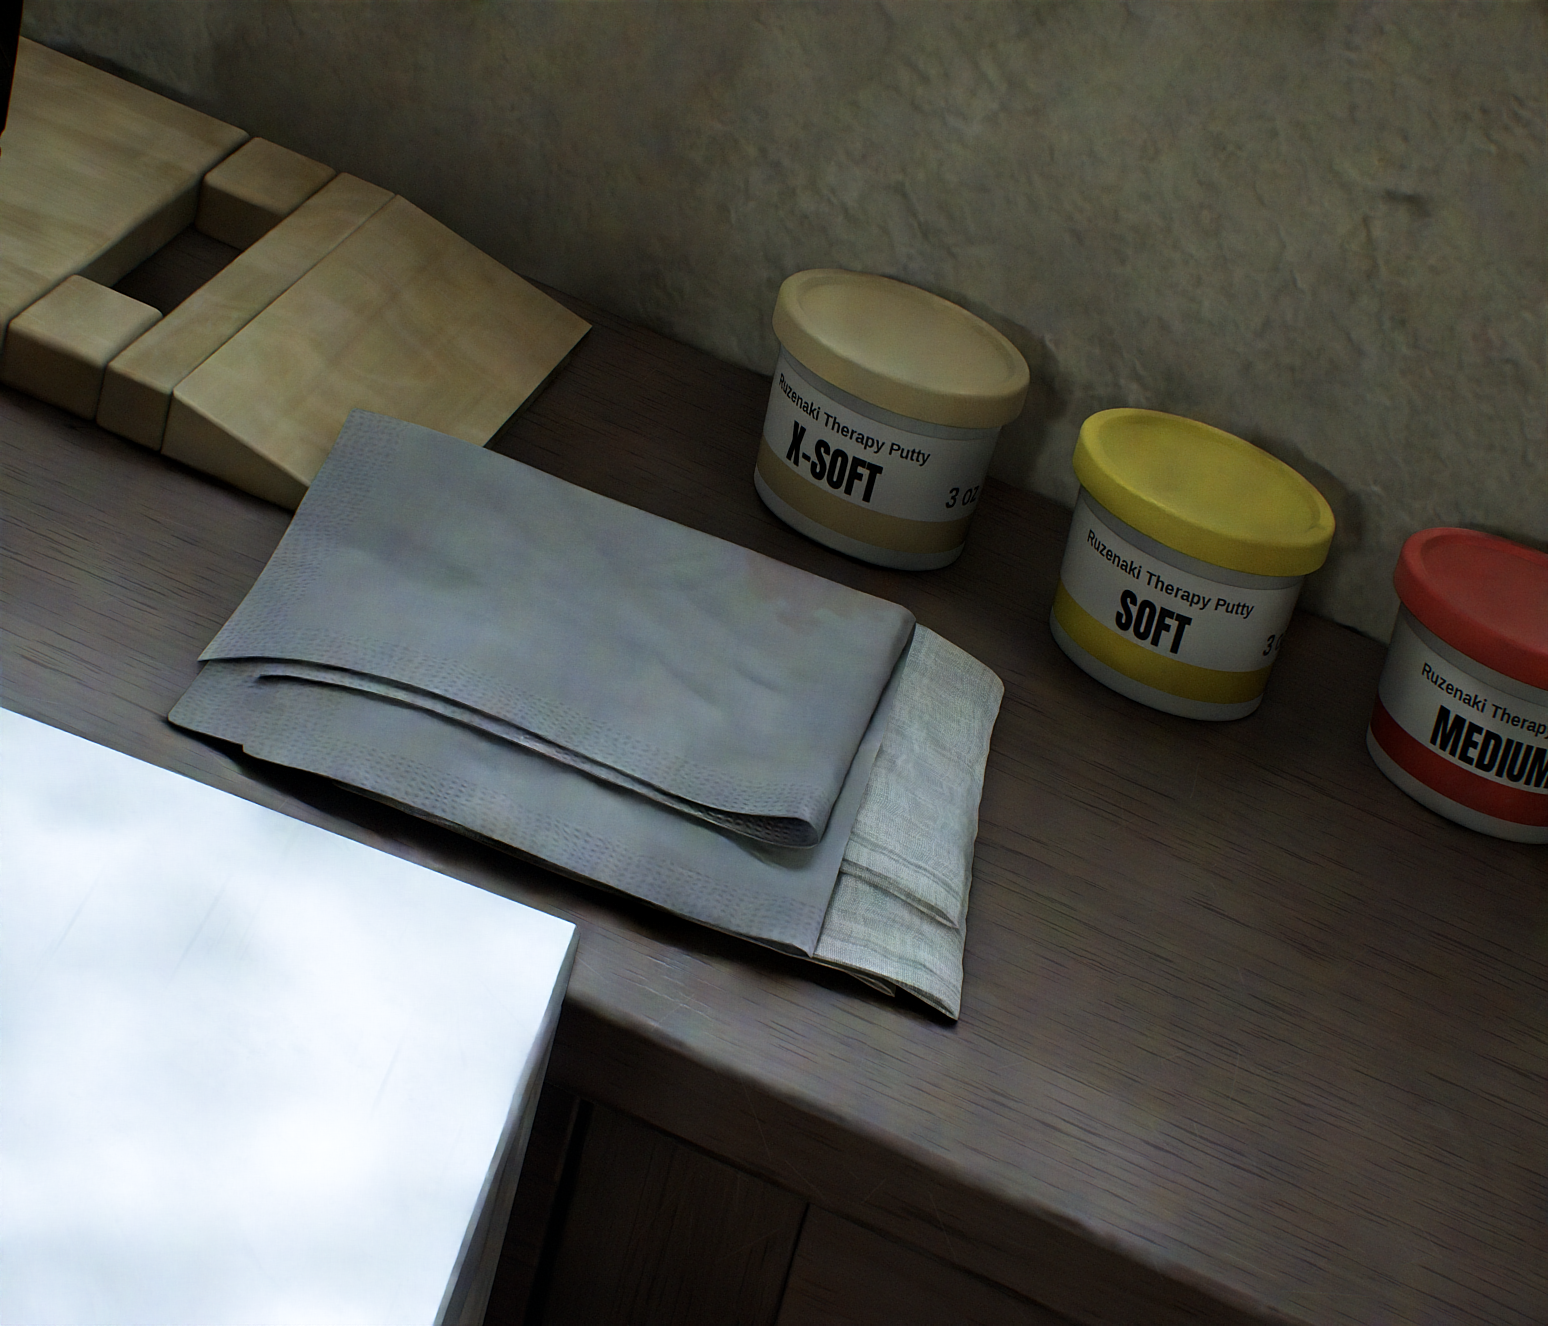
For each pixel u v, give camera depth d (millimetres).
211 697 1073
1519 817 1249
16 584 1096
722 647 1151
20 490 1143
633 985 1020
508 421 1277
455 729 1074
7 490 1141
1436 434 1347
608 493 1263
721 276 1393
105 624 1093
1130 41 1339
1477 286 1332
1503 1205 1063
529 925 954
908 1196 1000
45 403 1194
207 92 1422
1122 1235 993
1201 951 1130
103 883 912
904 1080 1022
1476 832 1251
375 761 1056
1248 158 1340
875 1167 1000
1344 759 1267
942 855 1101
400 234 1341
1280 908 1167
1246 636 1249
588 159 1394
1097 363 1369
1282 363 1354
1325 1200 1037
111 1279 792
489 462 1196
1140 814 1190
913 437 1263
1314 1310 991
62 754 954
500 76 1395
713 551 1191
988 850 1141
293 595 1119
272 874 938
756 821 1077
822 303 1292
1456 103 1319
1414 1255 1028
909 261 1376
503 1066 900
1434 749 1248
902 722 1157
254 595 1125
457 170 1407
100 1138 830
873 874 1081
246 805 960
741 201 1385
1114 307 1363
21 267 1221
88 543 1129
